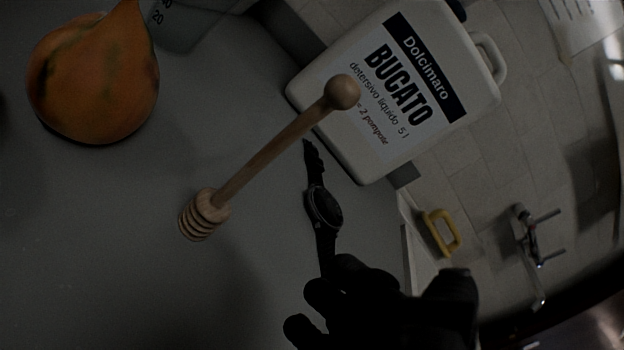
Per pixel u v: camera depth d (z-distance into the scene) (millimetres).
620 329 538
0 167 50
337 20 413
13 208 53
